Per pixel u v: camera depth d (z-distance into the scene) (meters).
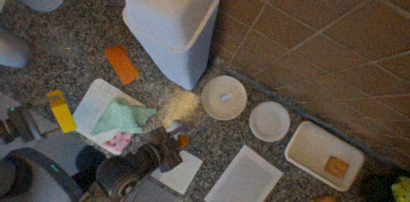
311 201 0.809
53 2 0.825
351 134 0.746
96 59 0.846
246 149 0.832
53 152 1.774
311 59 0.424
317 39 0.353
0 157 1.772
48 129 1.781
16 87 0.842
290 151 0.827
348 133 0.746
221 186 0.826
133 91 0.841
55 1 0.827
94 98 0.838
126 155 0.443
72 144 1.776
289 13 0.330
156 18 0.290
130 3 0.292
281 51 0.462
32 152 0.843
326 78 0.464
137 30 0.345
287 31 0.379
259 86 0.764
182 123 0.837
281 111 0.802
